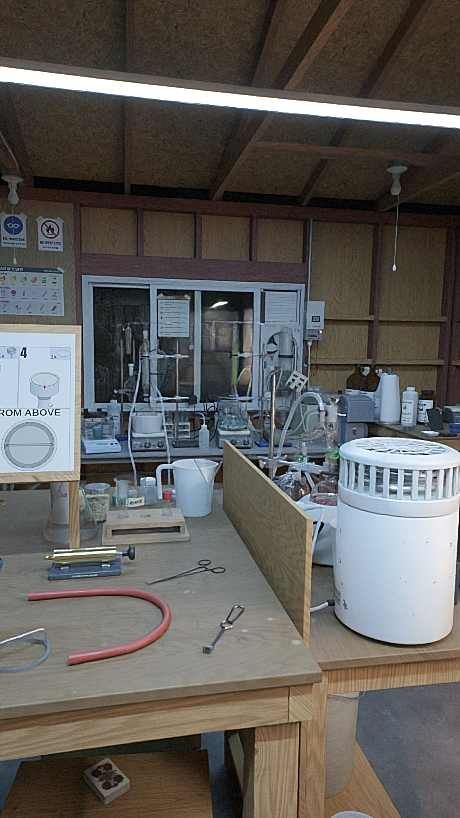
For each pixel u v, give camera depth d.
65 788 1.145
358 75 2.885
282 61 2.771
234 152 3.016
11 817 1.080
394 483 1.024
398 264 4.190
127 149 3.251
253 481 1.330
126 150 3.260
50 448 1.111
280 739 0.854
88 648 0.876
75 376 1.159
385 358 4.264
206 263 3.823
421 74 2.902
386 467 1.004
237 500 1.514
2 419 1.109
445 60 2.820
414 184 3.553
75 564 1.168
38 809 1.097
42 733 0.764
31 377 1.141
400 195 3.726
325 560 1.390
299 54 1.944
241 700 0.817
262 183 3.813
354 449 1.069
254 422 4.124
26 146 3.343
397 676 1.049
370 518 1.029
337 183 3.854
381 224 4.033
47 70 1.955
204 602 1.032
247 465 1.391
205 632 0.927
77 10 2.457
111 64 2.751
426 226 4.156
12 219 3.553
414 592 1.020
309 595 0.972
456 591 1.122
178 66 2.776
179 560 1.226
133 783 1.158
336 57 2.763
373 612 1.044
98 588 1.053
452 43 2.719
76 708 0.759
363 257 4.130
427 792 1.743
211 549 1.294
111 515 1.389
